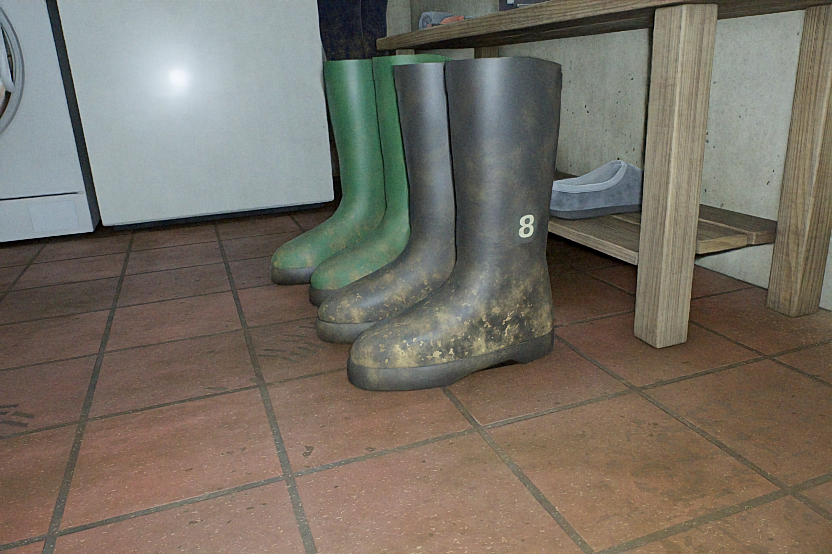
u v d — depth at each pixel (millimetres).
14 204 1498
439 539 505
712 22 710
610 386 732
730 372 751
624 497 544
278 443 649
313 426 677
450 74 689
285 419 694
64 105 1476
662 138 753
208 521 538
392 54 1619
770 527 501
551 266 1181
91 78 1479
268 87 1621
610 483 562
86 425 701
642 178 1039
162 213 1615
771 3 753
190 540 517
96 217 1651
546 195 736
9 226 1507
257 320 984
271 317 993
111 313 1044
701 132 747
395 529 518
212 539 517
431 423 672
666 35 723
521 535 505
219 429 680
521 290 763
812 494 536
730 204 1054
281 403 728
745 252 1040
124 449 651
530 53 1568
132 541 519
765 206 990
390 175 1049
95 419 712
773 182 970
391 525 523
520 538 502
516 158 694
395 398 727
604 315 939
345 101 1112
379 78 990
